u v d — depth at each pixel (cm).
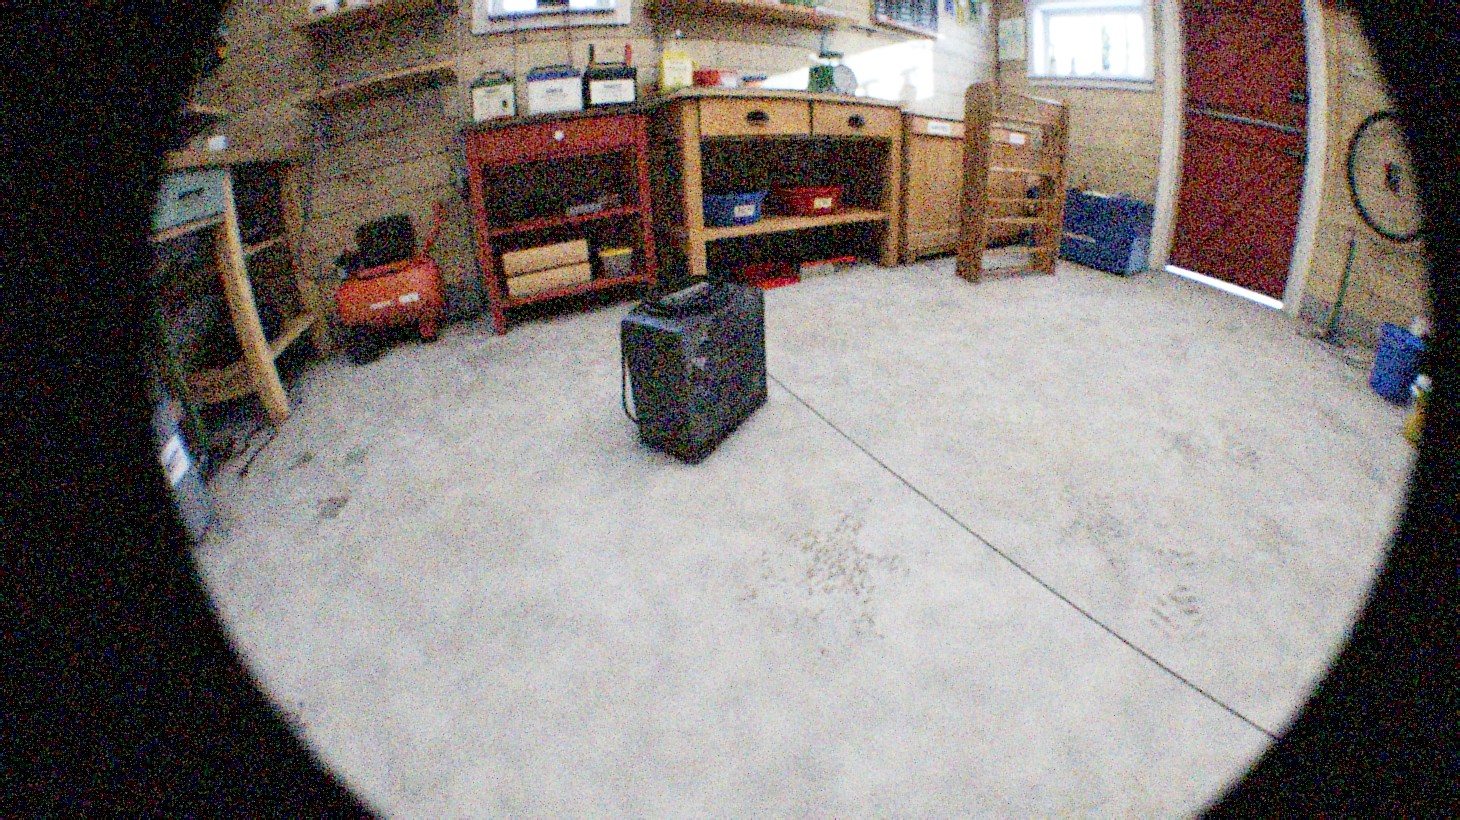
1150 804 20.4
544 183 179.6
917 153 214.8
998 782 30.9
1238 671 31.2
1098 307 175.8
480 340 151.4
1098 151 259.0
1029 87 290.4
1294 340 132.0
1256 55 148.0
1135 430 92.7
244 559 40.0
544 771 31.5
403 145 138.9
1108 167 255.8
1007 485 81.6
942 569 64.4
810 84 210.6
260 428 80.4
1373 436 60.7
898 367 130.8
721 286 102.8
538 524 72.2
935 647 51.2
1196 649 38.3
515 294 158.3
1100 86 241.1
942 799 30.4
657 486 84.8
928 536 71.5
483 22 138.5
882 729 40.5
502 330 155.8
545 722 38.1
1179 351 131.4
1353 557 34.6
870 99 190.2
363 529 60.9
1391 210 88.2
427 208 153.5
